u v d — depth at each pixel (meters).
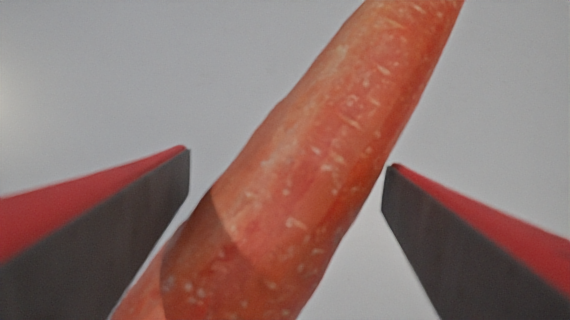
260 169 0.090
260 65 0.290
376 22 0.098
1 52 0.290
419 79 0.099
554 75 0.291
